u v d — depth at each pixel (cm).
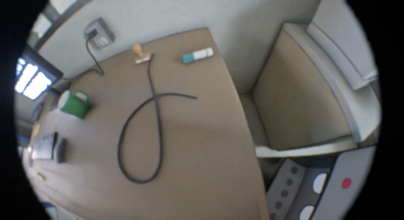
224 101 28.0
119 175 23.4
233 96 28.3
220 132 25.0
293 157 32.1
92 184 22.7
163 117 28.5
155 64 37.4
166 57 38.1
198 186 20.9
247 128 24.5
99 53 43.6
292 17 39.1
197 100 29.2
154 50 41.1
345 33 18.7
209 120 26.6
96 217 18.4
